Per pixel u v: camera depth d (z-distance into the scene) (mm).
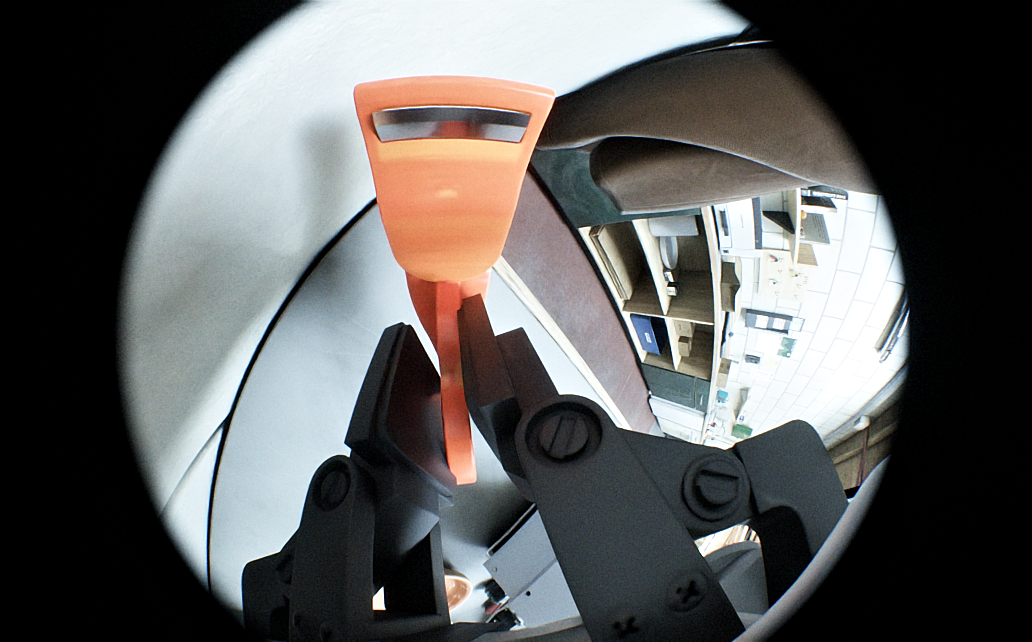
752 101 54
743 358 1714
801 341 997
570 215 1269
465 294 67
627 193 255
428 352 136
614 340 1979
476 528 184
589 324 1718
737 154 106
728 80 56
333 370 104
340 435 109
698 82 78
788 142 55
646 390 2728
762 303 1170
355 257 102
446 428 51
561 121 205
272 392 83
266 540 67
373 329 115
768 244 847
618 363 2098
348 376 109
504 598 195
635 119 142
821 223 394
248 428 72
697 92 85
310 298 91
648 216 944
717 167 145
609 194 271
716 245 828
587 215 1192
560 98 188
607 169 228
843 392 688
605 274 1570
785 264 806
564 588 112
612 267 1516
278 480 82
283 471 85
